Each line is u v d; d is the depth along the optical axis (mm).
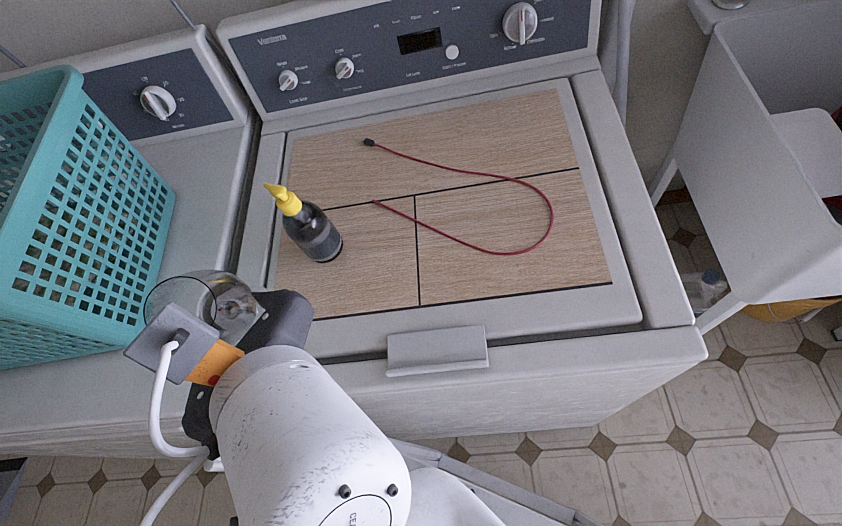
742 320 1360
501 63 778
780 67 910
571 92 738
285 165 793
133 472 1526
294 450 175
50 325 533
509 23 708
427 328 589
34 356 650
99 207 834
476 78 800
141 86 807
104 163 640
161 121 862
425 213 678
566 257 596
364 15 716
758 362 1297
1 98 631
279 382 226
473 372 550
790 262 710
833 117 920
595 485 1234
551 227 618
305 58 769
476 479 1179
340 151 780
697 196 991
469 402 709
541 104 736
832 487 1128
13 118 660
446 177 703
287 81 774
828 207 922
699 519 1152
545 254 604
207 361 253
